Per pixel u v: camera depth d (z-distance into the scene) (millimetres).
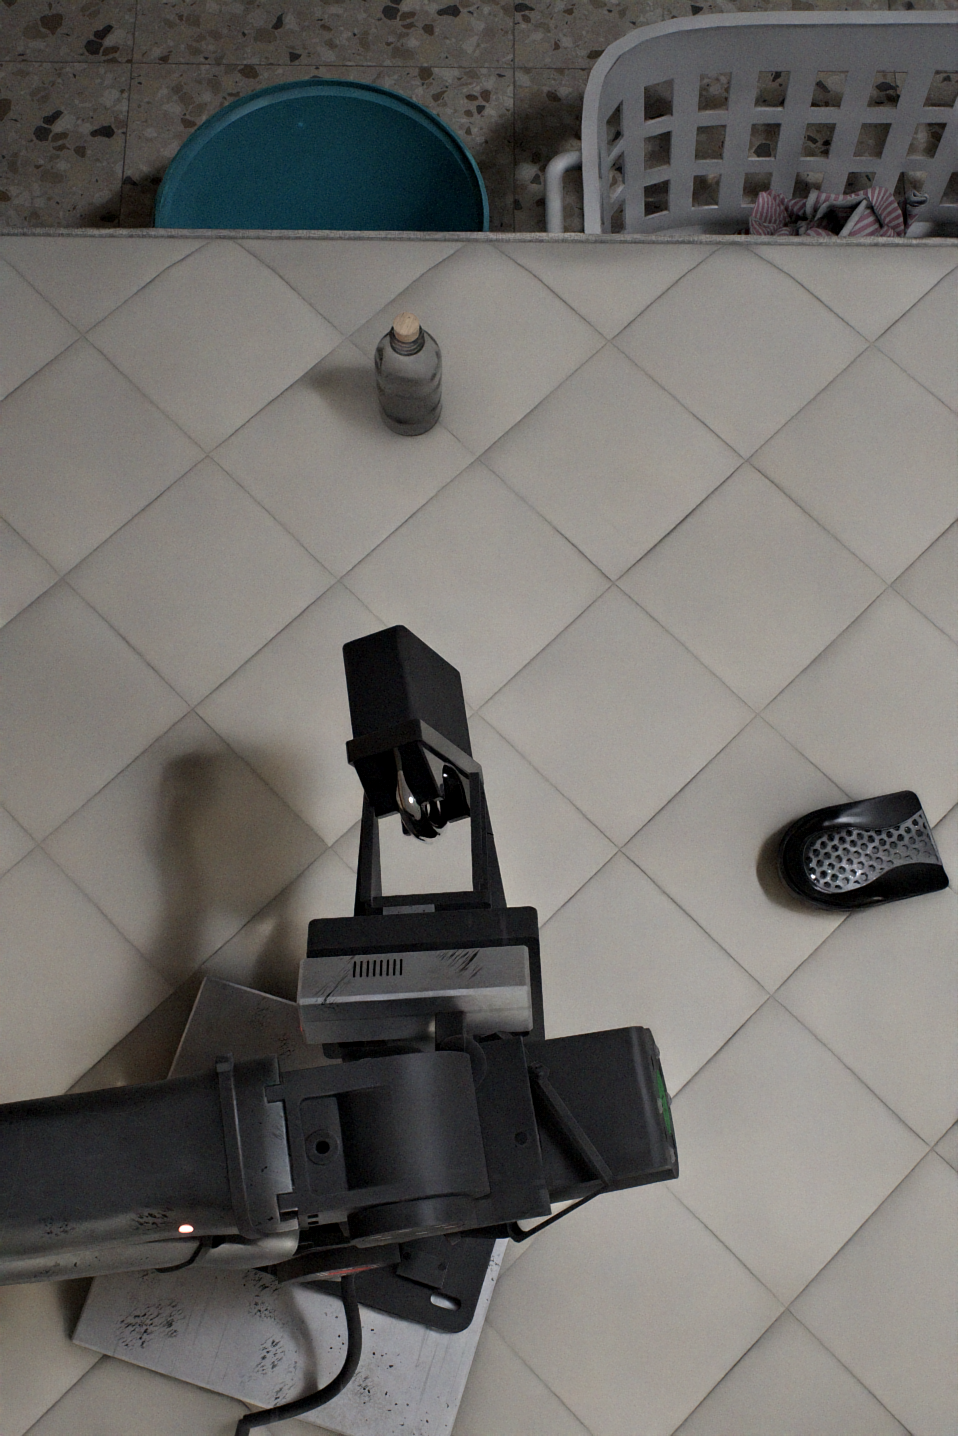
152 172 1857
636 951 1015
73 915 1018
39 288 1150
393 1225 632
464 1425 933
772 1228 967
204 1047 982
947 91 1900
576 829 1037
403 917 785
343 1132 642
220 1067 641
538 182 1858
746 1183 974
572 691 1065
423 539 1096
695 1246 963
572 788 1045
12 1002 1002
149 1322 936
